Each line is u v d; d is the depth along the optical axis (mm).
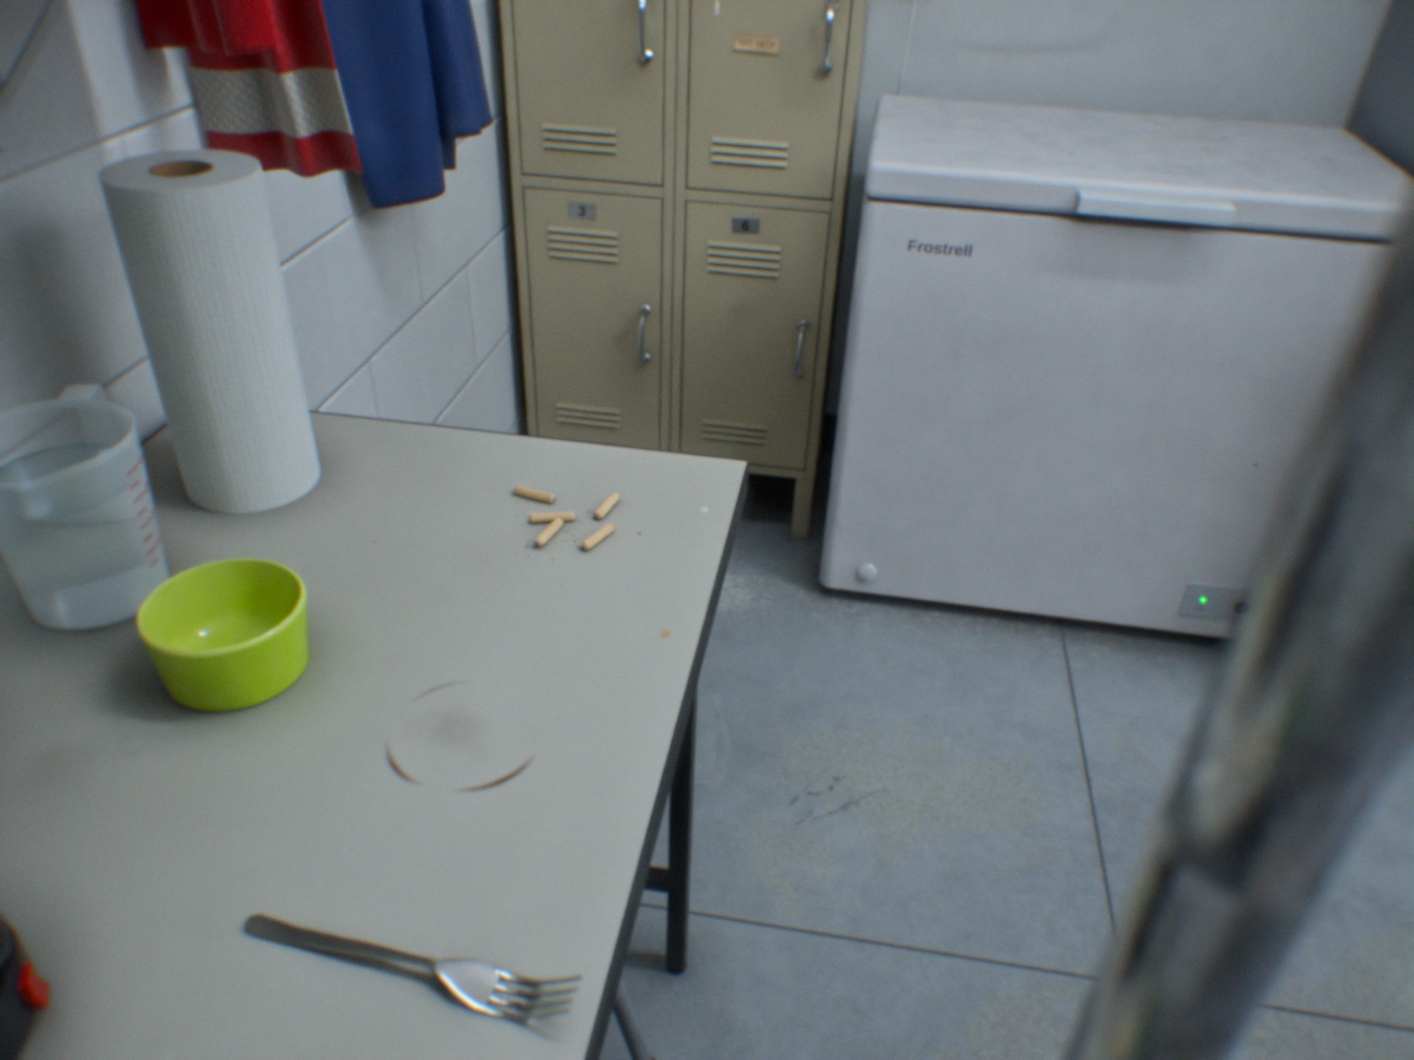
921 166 1636
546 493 964
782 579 2169
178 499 949
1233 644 149
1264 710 143
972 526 1966
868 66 2129
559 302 2079
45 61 887
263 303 860
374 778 686
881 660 1970
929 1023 1376
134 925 591
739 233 1947
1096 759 1780
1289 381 1724
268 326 871
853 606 2103
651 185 1930
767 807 1667
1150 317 1703
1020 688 1920
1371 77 1946
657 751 715
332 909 604
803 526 2274
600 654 795
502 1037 545
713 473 1020
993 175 1623
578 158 1919
